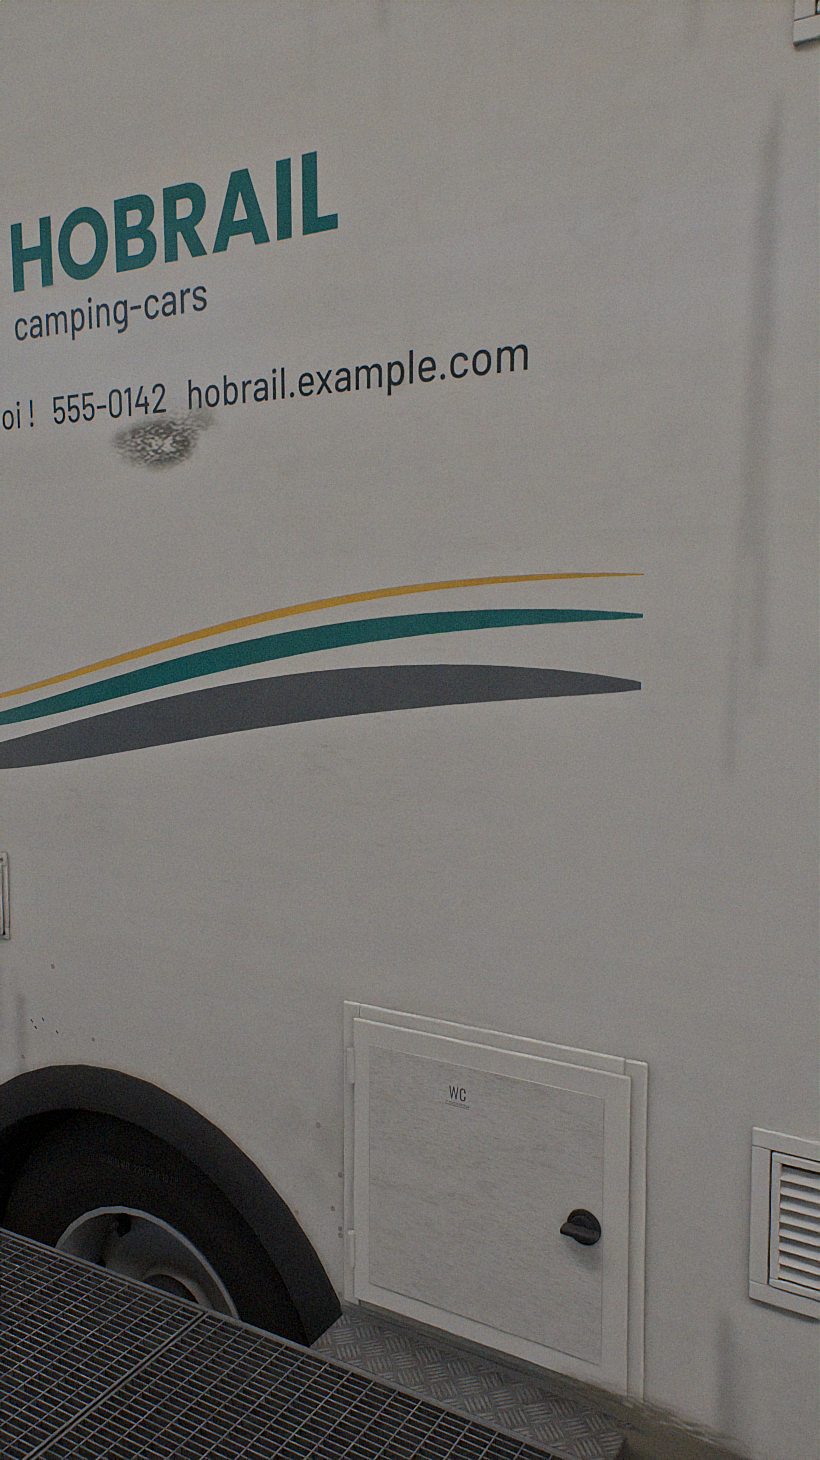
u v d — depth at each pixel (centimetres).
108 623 166.4
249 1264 169.2
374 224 138.4
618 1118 130.8
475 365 133.2
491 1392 137.9
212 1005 162.6
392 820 144.5
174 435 156.8
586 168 124.6
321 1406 135.8
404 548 140.2
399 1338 147.8
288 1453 128.8
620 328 124.2
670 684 124.7
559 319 127.6
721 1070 125.7
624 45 121.5
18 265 168.9
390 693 142.9
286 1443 129.8
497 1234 140.1
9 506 174.6
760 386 117.3
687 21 118.1
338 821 148.8
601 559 127.5
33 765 176.9
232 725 156.3
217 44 147.7
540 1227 137.0
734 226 117.4
